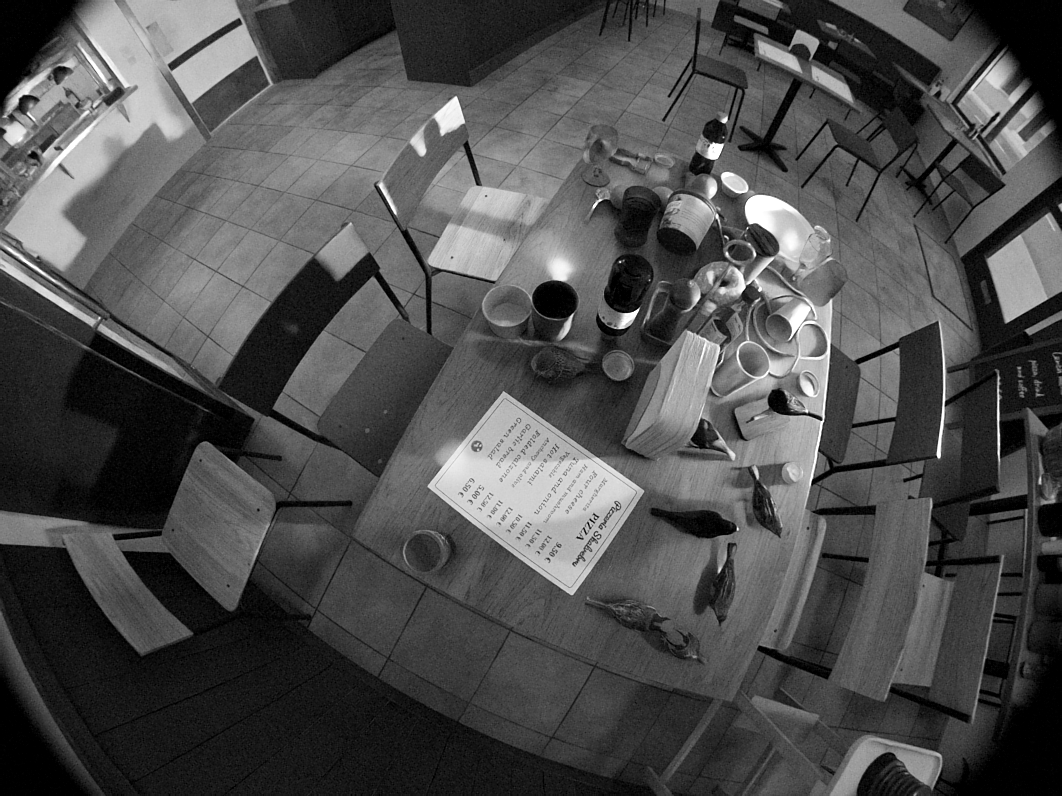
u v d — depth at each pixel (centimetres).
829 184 201.1
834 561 119.9
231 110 238.7
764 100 241.4
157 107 167.4
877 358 152.2
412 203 93.9
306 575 121.5
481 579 56.0
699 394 48.3
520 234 115.5
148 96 154.2
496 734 102.5
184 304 165.1
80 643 35.3
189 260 177.1
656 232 79.3
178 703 43.8
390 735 79.8
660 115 215.6
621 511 59.4
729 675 48.9
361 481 134.3
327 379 148.2
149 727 33.2
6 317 34.3
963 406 142.1
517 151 196.0
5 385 37.1
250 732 50.9
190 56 165.9
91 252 174.7
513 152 195.6
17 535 39.0
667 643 51.8
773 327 70.7
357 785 53.6
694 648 46.8
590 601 54.2
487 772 80.0
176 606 72.5
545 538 58.1
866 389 146.2
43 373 46.8
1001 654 72.6
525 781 80.9
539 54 251.3
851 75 217.6
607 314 59.7
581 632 53.0
